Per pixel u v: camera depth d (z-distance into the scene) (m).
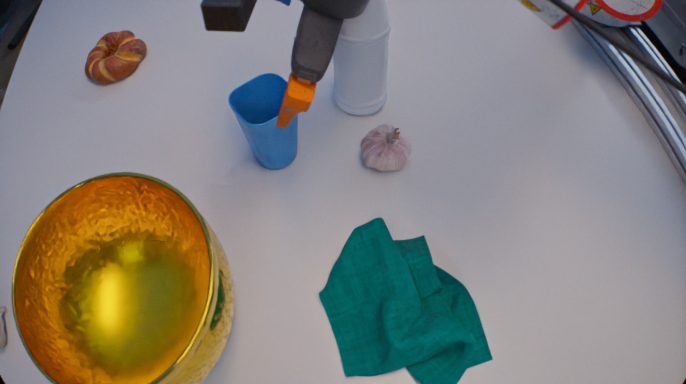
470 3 0.703
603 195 0.501
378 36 0.469
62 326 0.376
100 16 0.740
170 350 0.405
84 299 0.410
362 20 0.451
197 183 0.529
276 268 0.469
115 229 0.430
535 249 0.469
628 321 0.414
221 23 0.305
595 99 0.585
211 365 0.332
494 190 0.510
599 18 0.623
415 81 0.606
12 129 0.599
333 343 0.425
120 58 0.615
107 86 0.630
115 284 0.433
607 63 0.621
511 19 0.680
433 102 0.584
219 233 0.493
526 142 0.546
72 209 0.386
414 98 0.589
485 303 0.440
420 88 0.598
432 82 0.604
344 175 0.528
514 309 0.434
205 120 0.581
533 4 0.243
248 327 0.435
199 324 0.299
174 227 0.433
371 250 0.457
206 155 0.551
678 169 0.510
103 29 0.714
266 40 0.663
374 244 0.458
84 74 0.651
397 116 0.573
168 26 0.699
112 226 0.428
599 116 0.568
